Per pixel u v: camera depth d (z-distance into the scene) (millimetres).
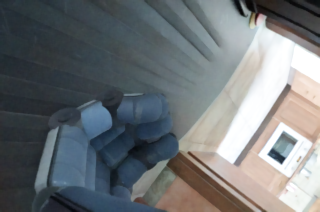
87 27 141
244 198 1175
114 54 172
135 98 85
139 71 208
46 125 157
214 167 1360
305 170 3290
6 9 99
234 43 338
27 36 116
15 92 126
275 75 2354
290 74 3193
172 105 294
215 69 336
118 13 153
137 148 121
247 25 340
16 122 136
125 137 111
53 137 69
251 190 1393
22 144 148
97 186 92
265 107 3080
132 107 84
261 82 1959
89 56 157
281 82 3060
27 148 153
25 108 138
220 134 1800
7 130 135
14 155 149
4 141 137
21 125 140
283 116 3492
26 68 125
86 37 145
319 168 3575
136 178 117
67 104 164
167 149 115
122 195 107
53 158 61
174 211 1155
